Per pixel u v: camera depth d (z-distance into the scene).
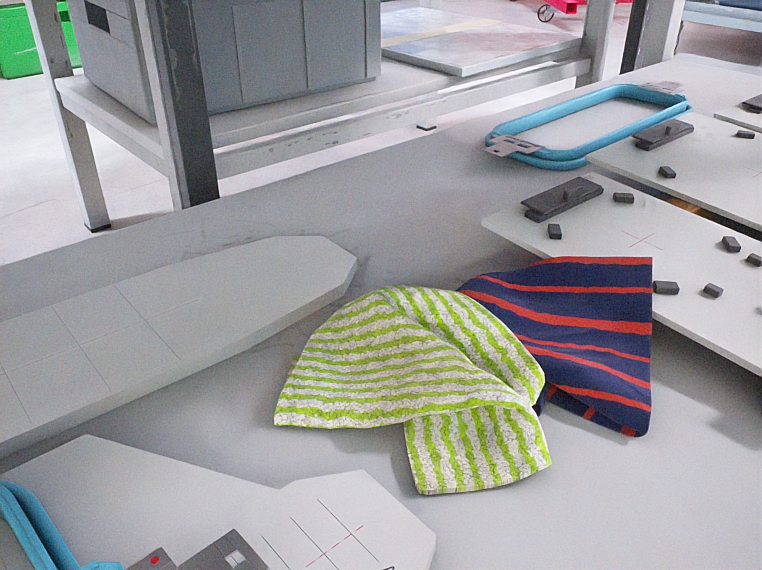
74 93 1.080
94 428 0.431
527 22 3.037
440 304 0.495
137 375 0.458
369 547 0.342
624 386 0.436
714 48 2.598
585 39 1.338
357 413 0.422
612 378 0.441
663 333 0.517
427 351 0.449
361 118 1.021
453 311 0.491
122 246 0.638
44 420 0.421
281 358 0.492
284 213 0.697
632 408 0.424
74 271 0.599
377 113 1.041
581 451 0.413
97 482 0.378
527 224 0.595
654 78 1.134
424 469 0.393
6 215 1.370
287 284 0.557
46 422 0.419
